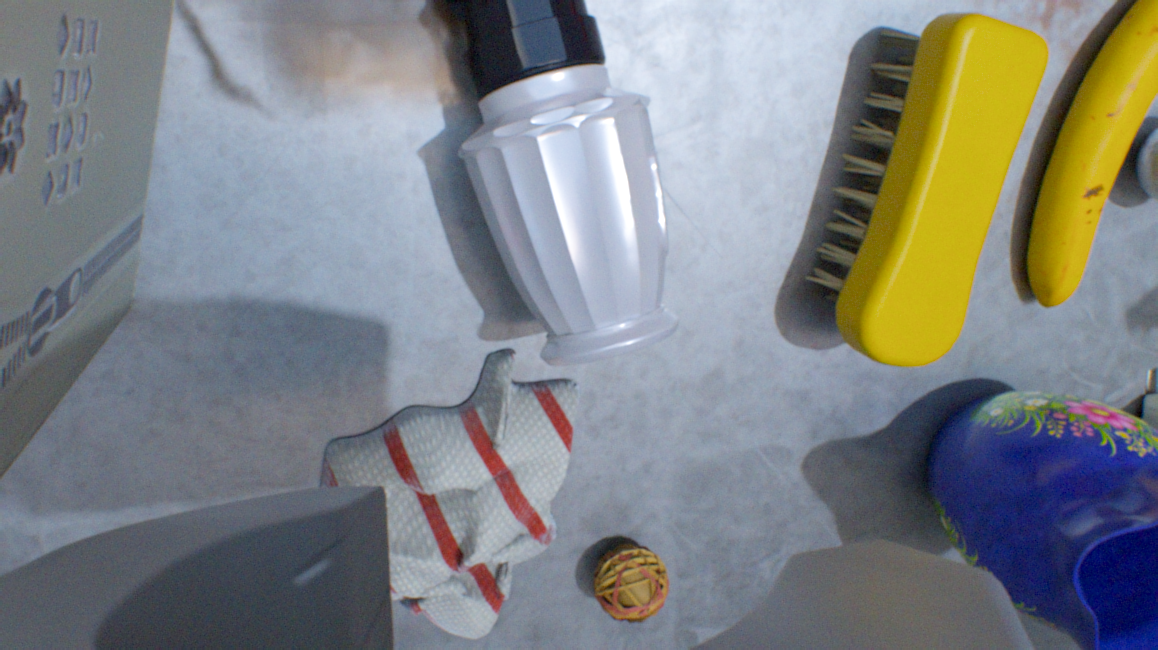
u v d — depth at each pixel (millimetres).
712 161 335
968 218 317
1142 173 378
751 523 402
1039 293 389
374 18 284
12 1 137
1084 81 360
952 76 296
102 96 201
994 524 348
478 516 307
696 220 341
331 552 112
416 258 316
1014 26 297
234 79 279
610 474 372
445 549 310
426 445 315
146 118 257
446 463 308
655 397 365
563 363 274
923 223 312
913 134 311
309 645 108
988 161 311
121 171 237
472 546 304
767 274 359
